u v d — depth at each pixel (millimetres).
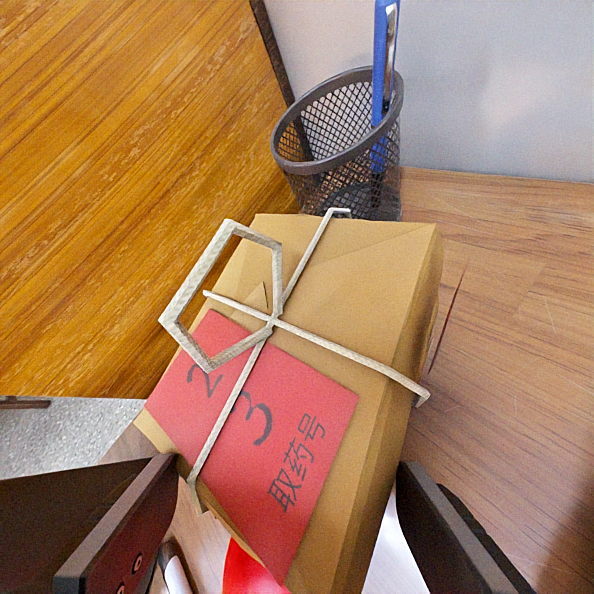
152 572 169
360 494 63
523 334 145
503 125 171
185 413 90
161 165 193
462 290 167
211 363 68
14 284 167
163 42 167
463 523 64
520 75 148
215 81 196
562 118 152
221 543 160
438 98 179
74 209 170
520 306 151
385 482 75
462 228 186
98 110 159
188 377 97
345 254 95
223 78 199
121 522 61
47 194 159
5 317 171
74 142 158
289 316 91
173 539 172
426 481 76
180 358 103
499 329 150
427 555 69
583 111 145
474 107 172
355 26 176
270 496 68
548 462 121
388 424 72
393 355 72
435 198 206
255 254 116
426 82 176
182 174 206
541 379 134
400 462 84
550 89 146
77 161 162
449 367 151
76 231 176
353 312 82
